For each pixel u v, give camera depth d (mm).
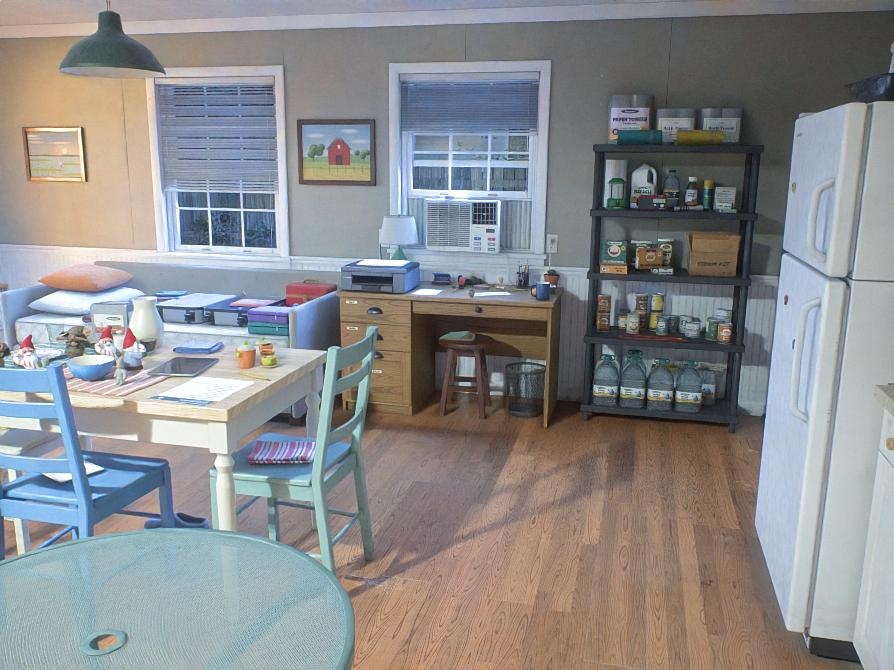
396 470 3908
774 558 2690
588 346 4599
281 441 2997
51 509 2460
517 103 4814
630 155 4705
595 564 3008
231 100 5253
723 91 4511
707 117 4361
